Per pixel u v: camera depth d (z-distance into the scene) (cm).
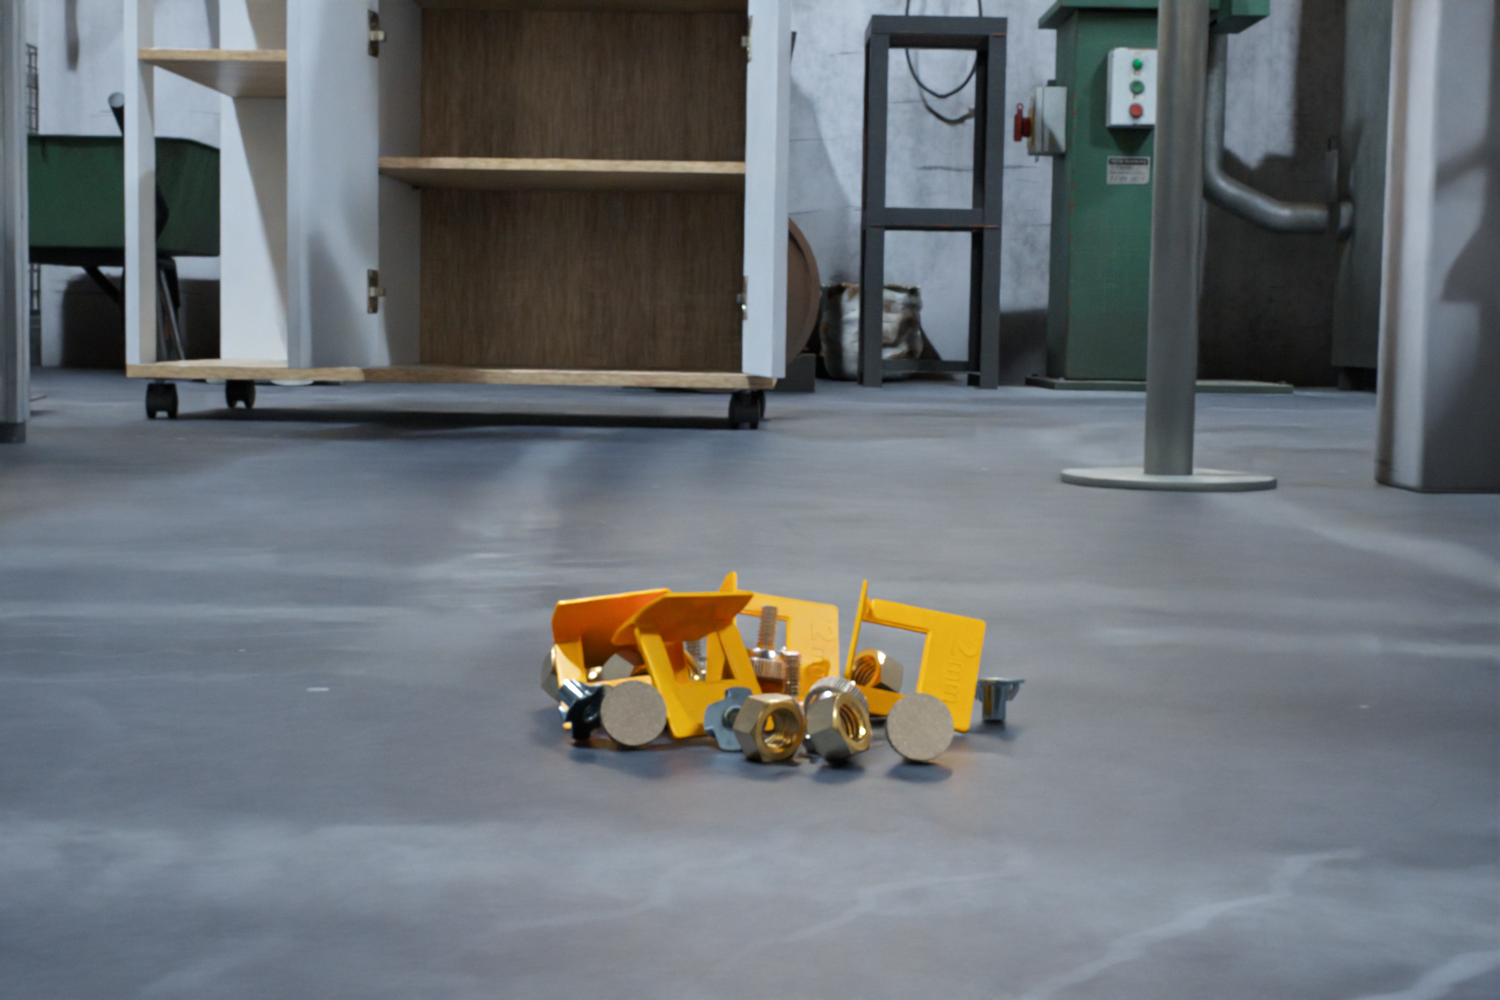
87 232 429.5
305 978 39.2
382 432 234.7
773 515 138.6
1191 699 71.0
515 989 38.8
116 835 49.8
